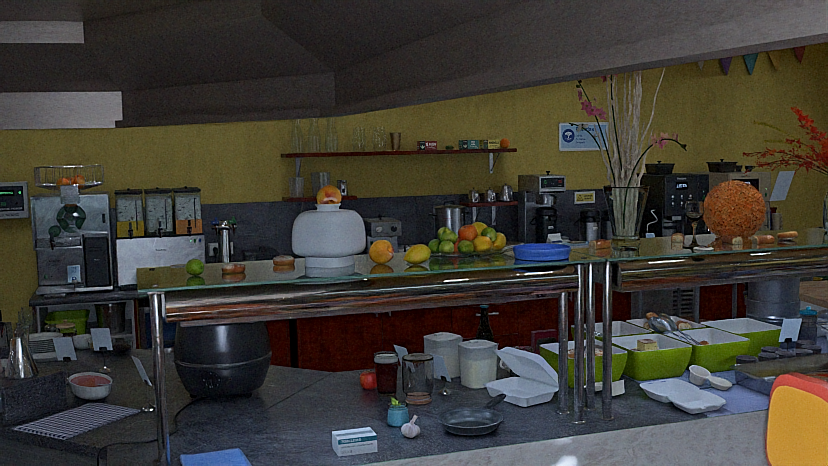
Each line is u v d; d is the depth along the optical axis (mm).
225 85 3789
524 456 1077
